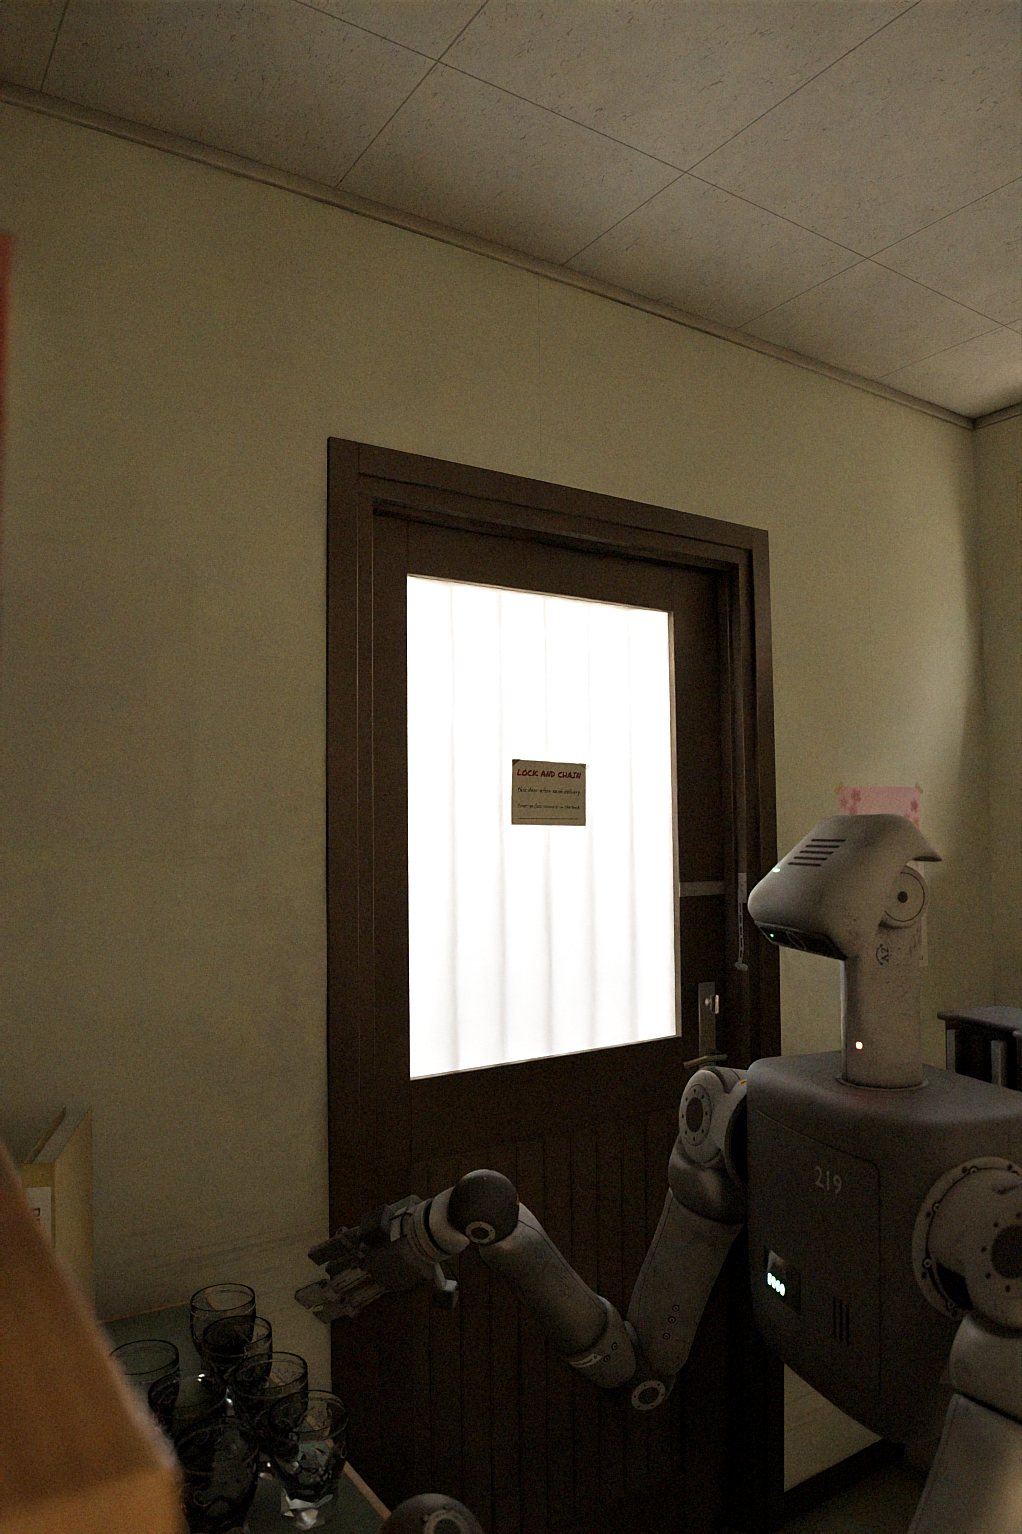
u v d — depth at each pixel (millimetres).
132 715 1438
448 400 1756
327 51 1340
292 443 1594
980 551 2619
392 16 1280
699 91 1426
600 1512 1877
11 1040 1327
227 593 1524
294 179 1602
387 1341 1656
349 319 1659
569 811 1939
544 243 1820
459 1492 1727
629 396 1986
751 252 1851
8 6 1234
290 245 1608
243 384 1554
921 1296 779
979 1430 649
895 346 2222
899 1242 796
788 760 2176
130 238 1468
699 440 2084
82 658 1405
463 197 1679
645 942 2025
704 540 2059
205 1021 1471
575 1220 1893
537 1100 1845
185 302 1509
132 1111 1407
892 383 2414
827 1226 863
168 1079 1437
